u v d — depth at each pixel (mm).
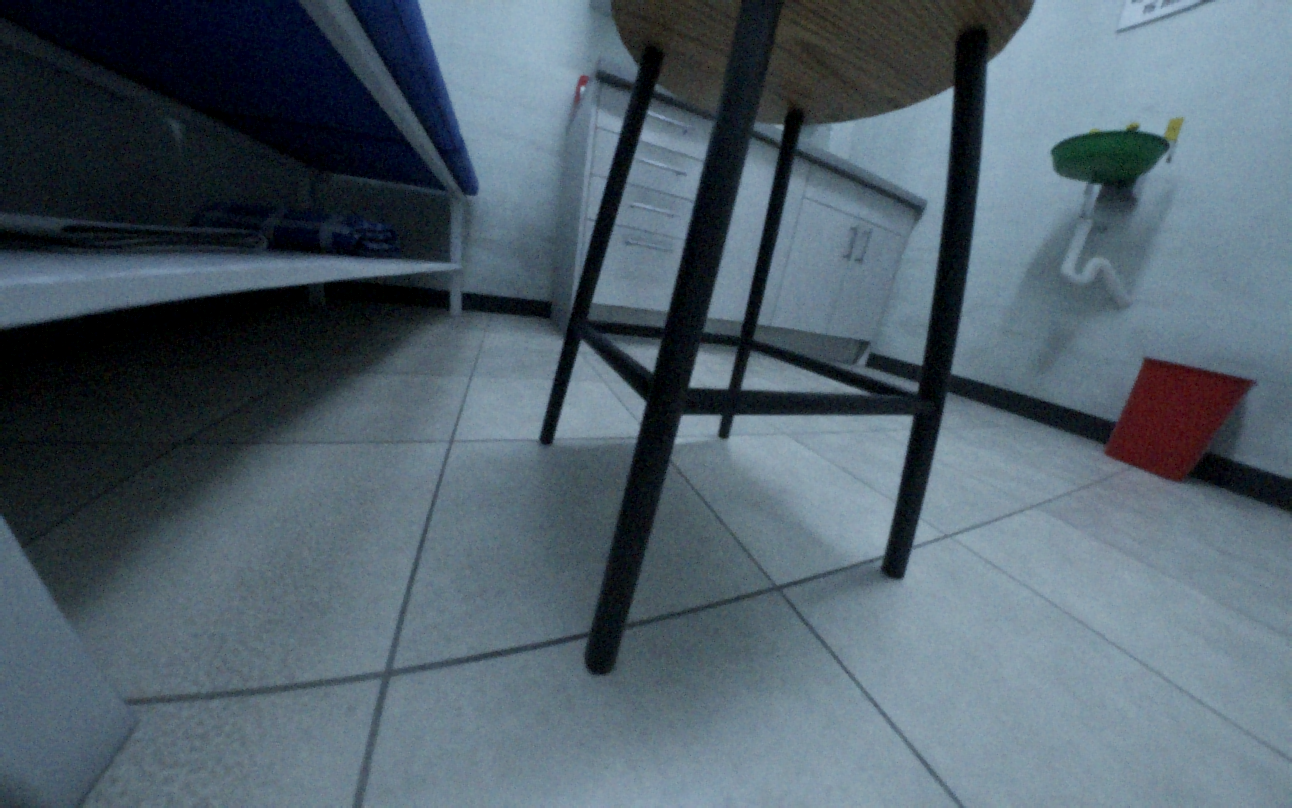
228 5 318
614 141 1092
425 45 446
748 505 416
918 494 297
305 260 365
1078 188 1088
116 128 536
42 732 96
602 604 201
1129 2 880
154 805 111
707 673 218
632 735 179
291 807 125
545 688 196
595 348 304
